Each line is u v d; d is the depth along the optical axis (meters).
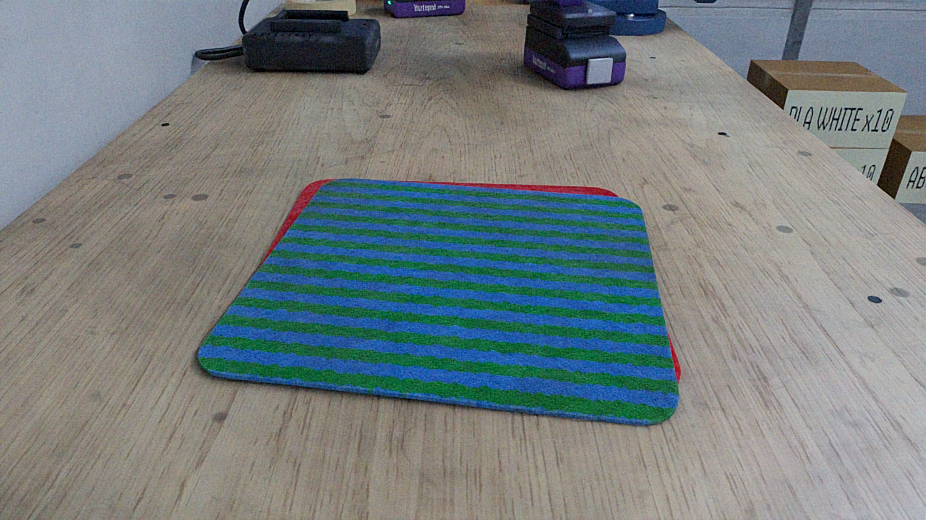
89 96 0.616
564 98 0.745
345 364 0.346
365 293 0.402
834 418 0.323
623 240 0.461
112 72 0.656
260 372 0.340
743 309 0.401
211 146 0.611
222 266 0.435
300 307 0.389
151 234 0.470
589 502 0.280
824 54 3.027
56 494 0.280
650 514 0.275
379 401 0.330
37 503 0.276
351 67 0.809
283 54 0.801
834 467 0.297
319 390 0.336
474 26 1.050
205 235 0.470
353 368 0.343
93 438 0.307
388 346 0.359
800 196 0.536
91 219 0.488
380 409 0.325
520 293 0.404
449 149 0.612
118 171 0.561
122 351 0.360
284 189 0.535
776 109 0.721
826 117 2.510
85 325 0.379
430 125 0.666
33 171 0.537
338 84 0.779
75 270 0.429
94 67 0.623
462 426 0.316
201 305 0.397
